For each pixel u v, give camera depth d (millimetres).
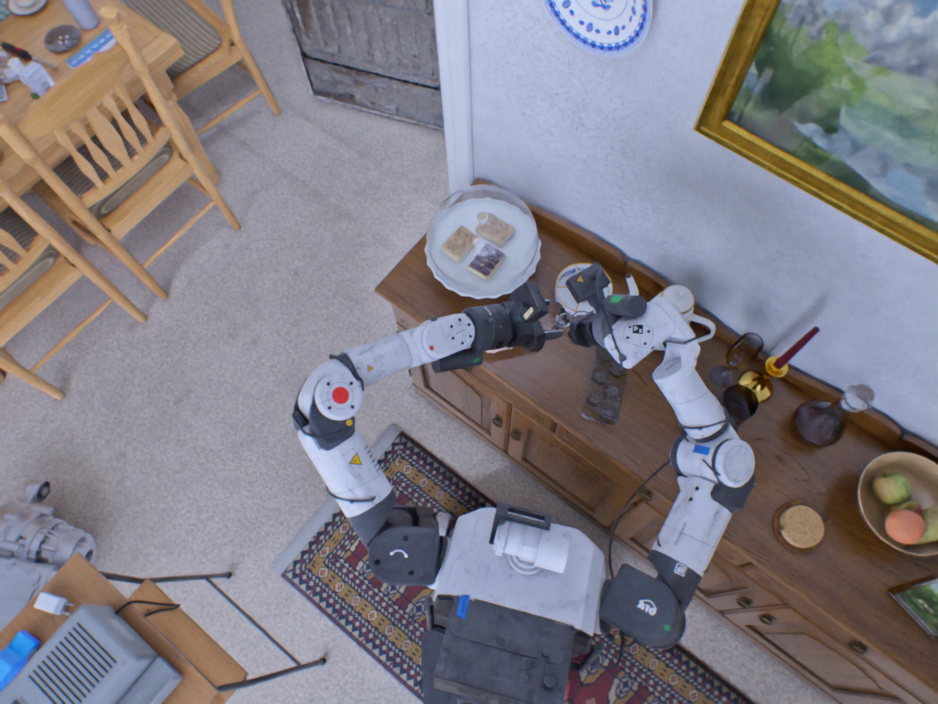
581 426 1703
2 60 2236
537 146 1708
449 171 2068
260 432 2607
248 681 1722
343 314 2790
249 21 3418
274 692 2266
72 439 2611
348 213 2974
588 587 1114
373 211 2976
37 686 1339
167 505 2508
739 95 1169
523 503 2485
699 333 1792
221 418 2631
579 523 2455
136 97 2465
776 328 1653
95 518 2495
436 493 2499
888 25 929
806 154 1174
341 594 2373
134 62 2067
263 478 2539
